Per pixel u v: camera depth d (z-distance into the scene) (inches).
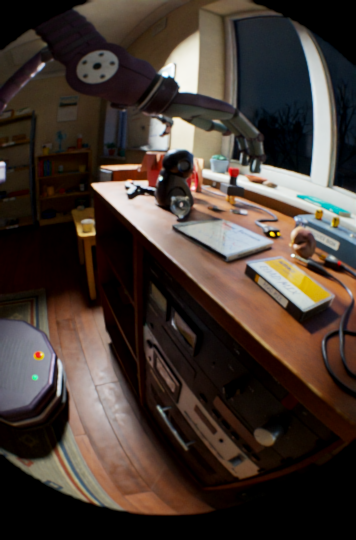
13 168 94.32
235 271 11.70
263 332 7.59
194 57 32.78
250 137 12.12
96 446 24.05
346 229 15.83
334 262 12.32
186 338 14.14
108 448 24.20
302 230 13.84
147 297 19.69
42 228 109.26
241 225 18.99
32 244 90.73
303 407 5.94
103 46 5.91
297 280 9.90
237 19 24.20
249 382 9.01
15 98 78.54
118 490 15.10
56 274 71.08
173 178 20.97
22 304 54.21
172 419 20.09
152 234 15.63
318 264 13.05
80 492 11.30
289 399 6.47
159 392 21.83
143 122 58.15
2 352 27.62
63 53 6.96
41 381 25.36
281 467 5.62
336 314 8.25
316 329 7.50
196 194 29.82
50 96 90.60
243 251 13.75
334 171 24.02
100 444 24.66
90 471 18.15
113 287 40.81
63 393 29.70
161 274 16.23
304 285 9.49
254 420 8.58
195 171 28.47
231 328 8.64
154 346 19.78
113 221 37.69
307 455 4.45
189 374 14.59
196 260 12.57
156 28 40.49
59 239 97.42
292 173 30.80
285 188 30.87
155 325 19.04
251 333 7.64
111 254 31.72
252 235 15.89
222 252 12.88
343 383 4.56
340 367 5.40
